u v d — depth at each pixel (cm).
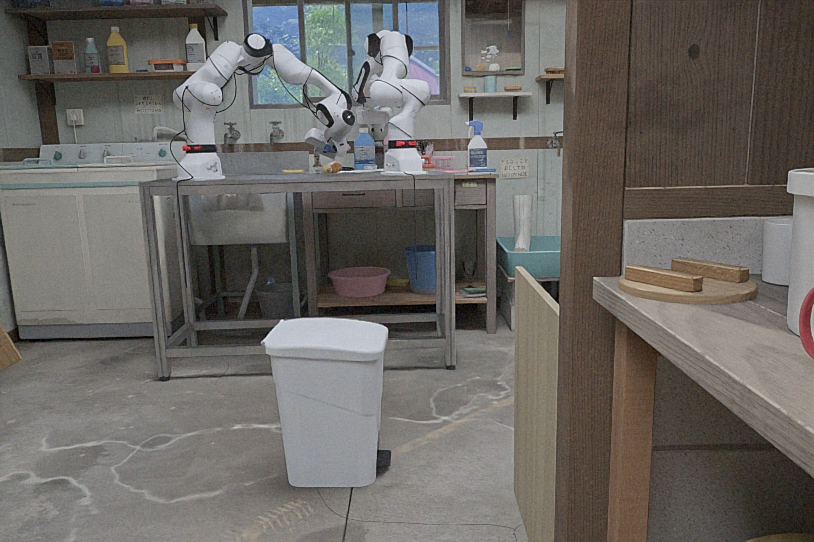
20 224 311.6
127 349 311.0
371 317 307.3
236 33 344.8
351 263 369.2
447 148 356.6
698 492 112.0
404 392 247.7
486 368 272.3
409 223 364.8
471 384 254.3
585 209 102.2
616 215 102.4
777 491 112.0
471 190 308.7
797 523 113.2
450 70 349.3
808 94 99.2
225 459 196.9
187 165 259.4
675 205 102.3
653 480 111.5
